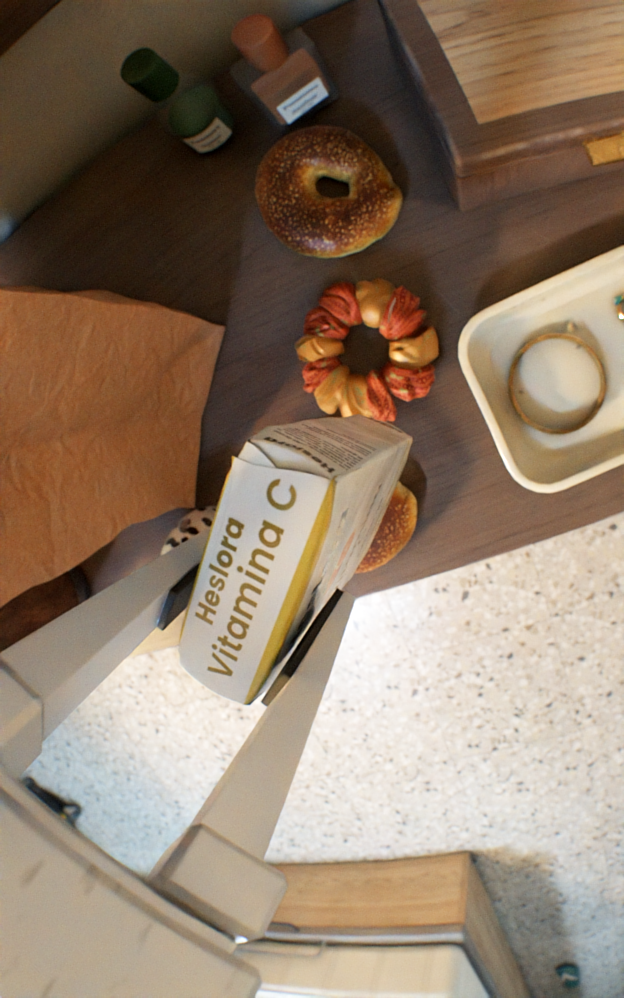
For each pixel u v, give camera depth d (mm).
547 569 1189
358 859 1639
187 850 60
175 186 350
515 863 1460
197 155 338
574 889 1429
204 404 385
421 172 302
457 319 324
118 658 95
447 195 302
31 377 205
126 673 1683
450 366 333
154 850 1993
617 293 283
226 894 58
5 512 219
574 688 1245
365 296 313
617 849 1339
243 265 353
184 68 308
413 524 354
